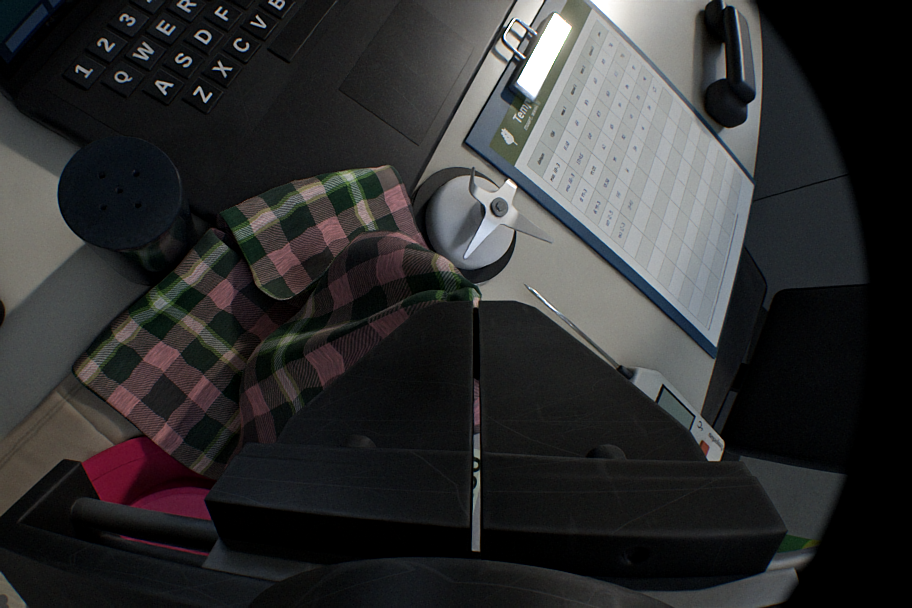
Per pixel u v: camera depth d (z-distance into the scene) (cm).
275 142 25.0
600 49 36.5
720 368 79.9
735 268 40.5
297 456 6.2
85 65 21.7
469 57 30.0
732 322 81.8
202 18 24.1
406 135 27.8
